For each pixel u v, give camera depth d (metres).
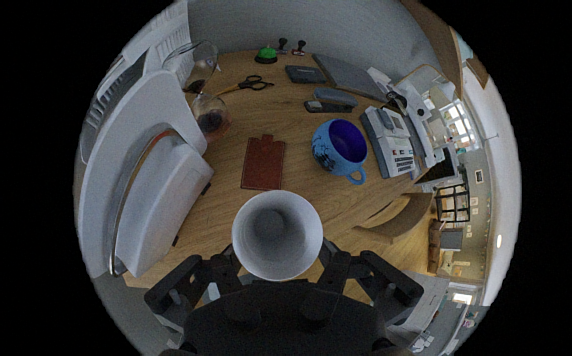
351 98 0.246
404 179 0.343
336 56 0.362
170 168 0.075
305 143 0.245
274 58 0.248
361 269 0.075
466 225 1.840
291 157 0.232
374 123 0.267
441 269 1.988
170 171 0.075
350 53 0.338
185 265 0.053
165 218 0.092
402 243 1.355
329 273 0.056
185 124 0.096
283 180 0.222
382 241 0.223
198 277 0.061
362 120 0.300
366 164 0.288
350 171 0.209
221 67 0.212
